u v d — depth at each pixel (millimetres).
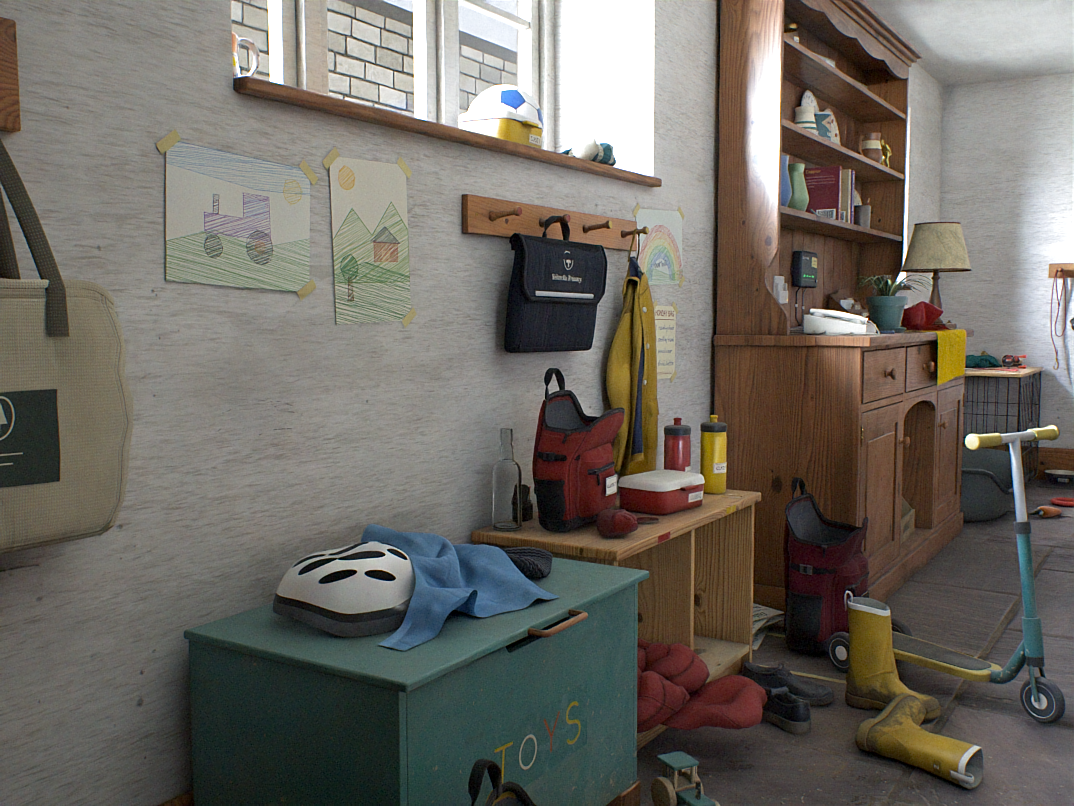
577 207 2572
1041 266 5786
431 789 1417
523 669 1601
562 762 1715
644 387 2727
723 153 3226
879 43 4008
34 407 1271
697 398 3241
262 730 1494
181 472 1602
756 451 3232
